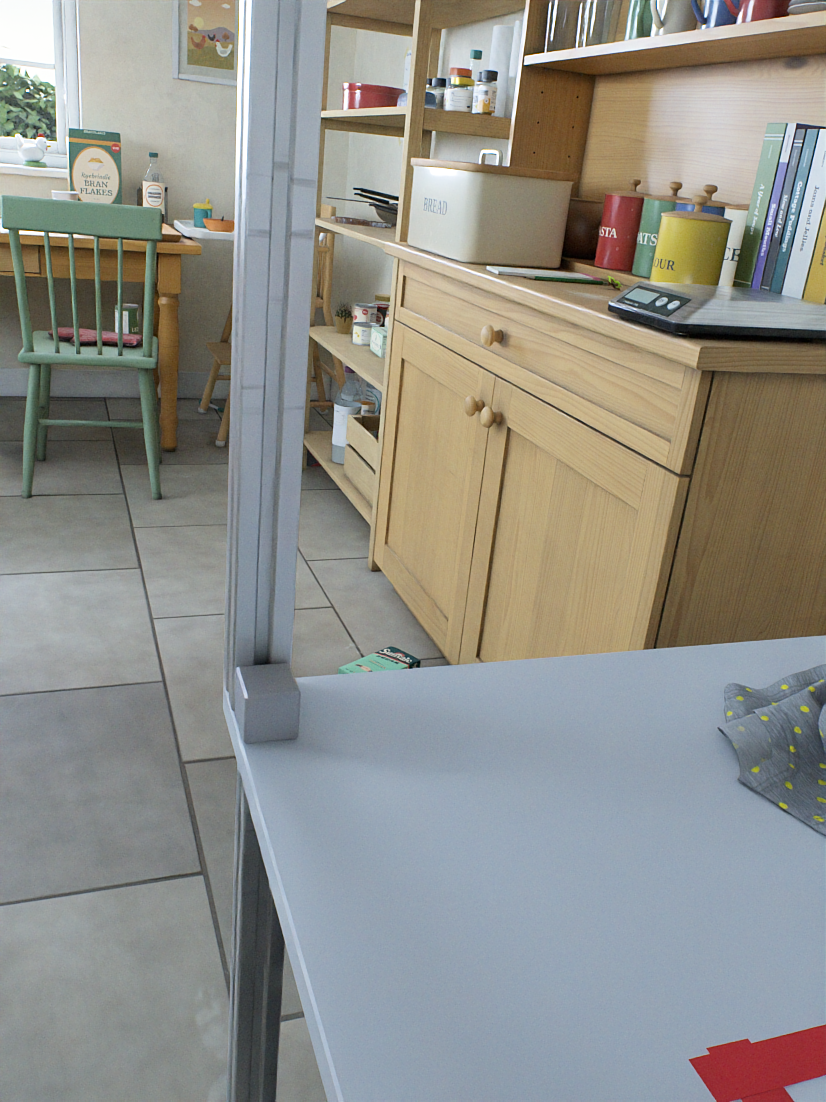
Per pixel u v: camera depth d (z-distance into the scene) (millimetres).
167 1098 1150
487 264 1902
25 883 1454
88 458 3378
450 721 662
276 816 549
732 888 529
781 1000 458
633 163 2073
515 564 1745
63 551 2610
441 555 2087
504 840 549
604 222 1853
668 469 1291
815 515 1362
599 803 590
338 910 485
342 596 2514
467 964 460
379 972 451
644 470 1332
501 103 2504
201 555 2676
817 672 741
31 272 3169
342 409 3050
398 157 3546
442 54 3113
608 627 1453
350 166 4115
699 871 540
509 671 736
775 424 1274
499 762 621
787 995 461
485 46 2808
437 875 516
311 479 3394
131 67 3740
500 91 2493
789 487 1325
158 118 3839
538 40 2126
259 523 601
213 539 2793
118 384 4170
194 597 2425
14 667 2029
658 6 1697
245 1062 769
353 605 2469
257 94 505
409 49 3393
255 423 574
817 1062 427
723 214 1600
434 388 2085
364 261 3985
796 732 666
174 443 3526
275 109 512
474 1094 396
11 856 1505
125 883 1475
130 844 1556
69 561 2553
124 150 3843
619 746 652
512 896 507
